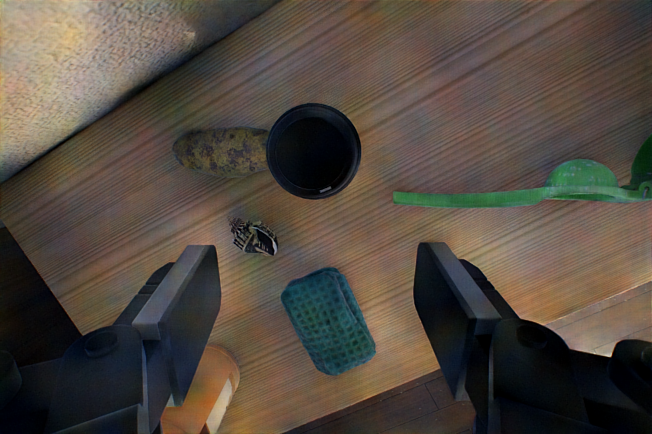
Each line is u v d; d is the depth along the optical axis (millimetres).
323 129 237
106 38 241
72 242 385
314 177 242
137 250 380
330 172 240
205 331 94
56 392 53
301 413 406
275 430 413
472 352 73
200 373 347
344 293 361
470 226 347
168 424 286
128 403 51
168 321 70
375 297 370
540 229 343
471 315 72
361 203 351
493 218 344
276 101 338
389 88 327
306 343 367
